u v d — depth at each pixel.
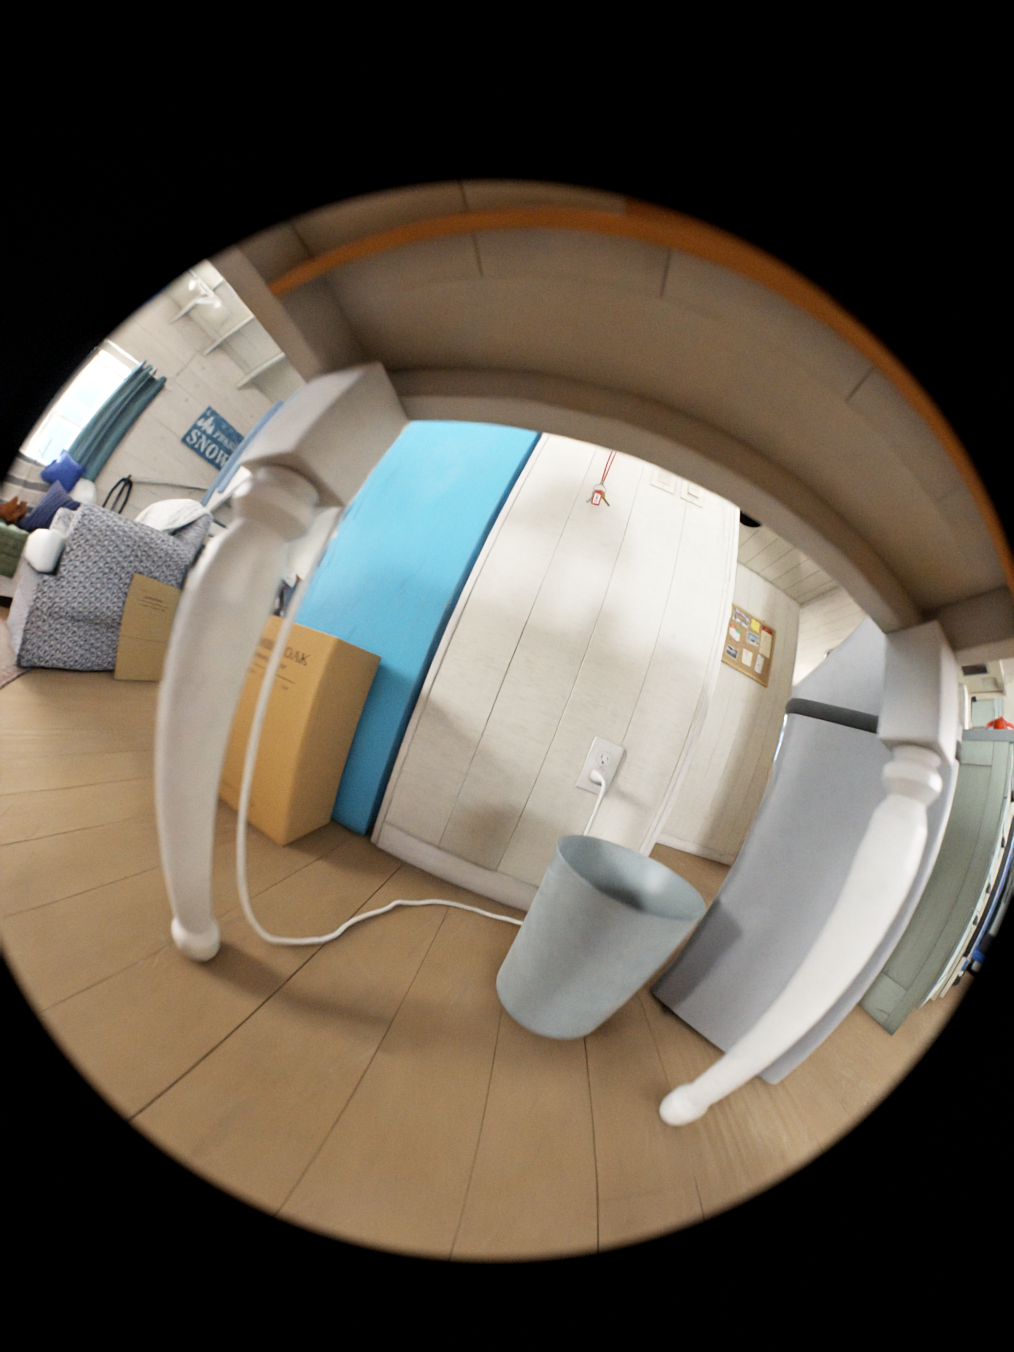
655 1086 0.181
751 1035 0.133
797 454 0.111
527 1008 0.307
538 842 0.643
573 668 0.640
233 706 0.204
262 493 0.147
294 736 0.497
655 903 0.417
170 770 0.160
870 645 0.245
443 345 0.144
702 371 0.095
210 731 0.182
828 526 0.131
